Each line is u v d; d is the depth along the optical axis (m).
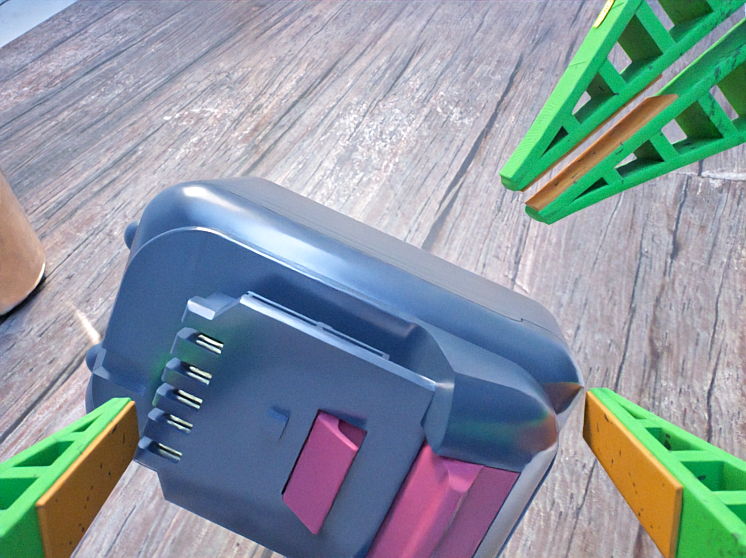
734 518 0.087
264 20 0.597
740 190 0.419
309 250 0.133
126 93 0.506
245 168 0.437
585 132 0.137
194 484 0.128
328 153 0.449
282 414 0.121
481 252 0.379
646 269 0.368
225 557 0.257
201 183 0.139
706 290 0.357
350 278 0.132
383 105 0.493
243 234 0.132
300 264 0.131
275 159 0.444
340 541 0.126
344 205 0.409
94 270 0.369
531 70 0.530
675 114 0.136
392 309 0.129
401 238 0.388
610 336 0.334
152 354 0.138
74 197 0.416
